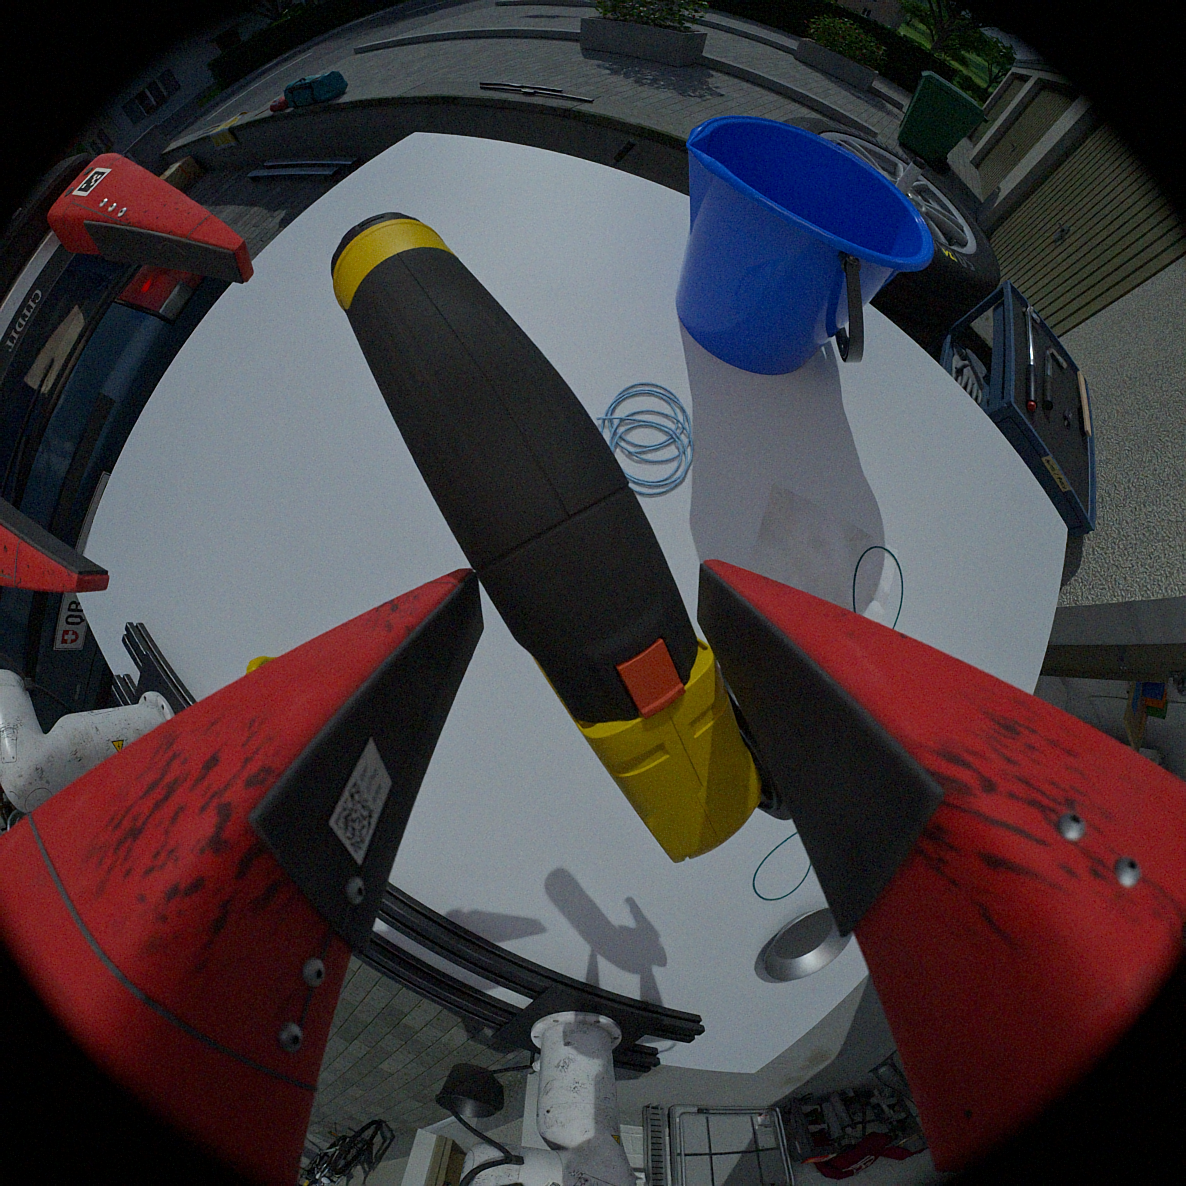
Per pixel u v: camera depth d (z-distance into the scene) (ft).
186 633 1.431
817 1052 3.763
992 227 5.183
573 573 0.252
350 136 4.022
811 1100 3.553
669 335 1.634
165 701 1.240
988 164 5.436
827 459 1.619
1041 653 1.617
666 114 2.986
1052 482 1.943
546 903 1.423
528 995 1.248
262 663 1.314
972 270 1.494
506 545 0.250
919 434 1.664
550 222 1.675
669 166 3.452
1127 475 1.526
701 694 0.306
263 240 4.553
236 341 1.560
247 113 3.108
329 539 1.504
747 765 0.366
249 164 4.850
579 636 0.265
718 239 1.053
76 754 0.624
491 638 1.504
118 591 1.412
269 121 3.245
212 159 4.341
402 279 0.263
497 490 0.241
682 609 0.308
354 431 1.543
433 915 1.356
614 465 0.274
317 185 4.711
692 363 1.626
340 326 1.583
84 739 0.693
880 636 0.175
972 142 7.122
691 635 0.316
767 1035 1.368
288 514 1.503
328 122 3.567
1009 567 1.641
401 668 0.190
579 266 1.652
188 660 1.421
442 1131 3.181
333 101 2.998
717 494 1.581
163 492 1.475
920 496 1.634
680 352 1.628
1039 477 2.034
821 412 1.638
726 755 0.341
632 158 3.540
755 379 1.634
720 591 0.292
